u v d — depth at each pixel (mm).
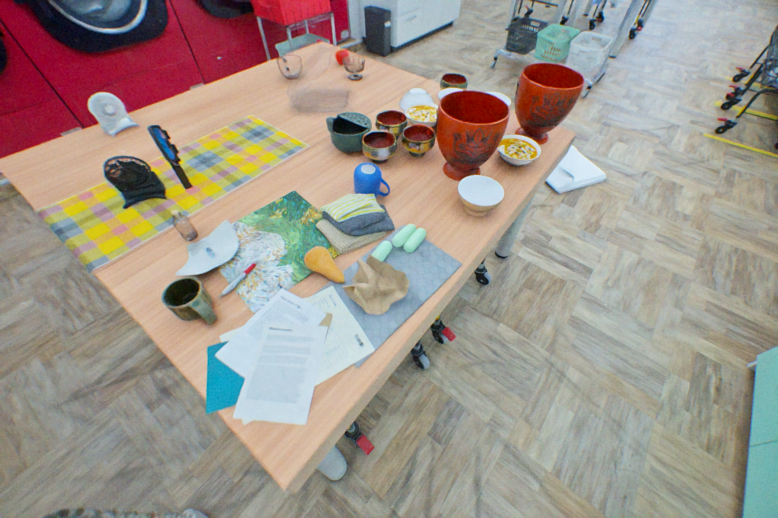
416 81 1648
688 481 1281
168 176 1141
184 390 1442
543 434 1367
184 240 964
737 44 4236
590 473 1287
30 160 1176
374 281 820
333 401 697
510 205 1093
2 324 1616
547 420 1401
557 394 1469
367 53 3796
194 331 788
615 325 1691
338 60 1717
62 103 2213
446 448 1327
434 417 1399
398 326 805
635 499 1240
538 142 1316
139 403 1405
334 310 828
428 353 1575
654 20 4785
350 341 777
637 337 1652
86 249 931
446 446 1332
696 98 3292
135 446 1308
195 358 747
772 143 2802
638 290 1830
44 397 1414
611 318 1716
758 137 2857
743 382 1527
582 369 1543
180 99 1477
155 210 1037
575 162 2457
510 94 3252
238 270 899
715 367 1567
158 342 769
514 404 1439
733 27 4643
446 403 1435
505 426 1383
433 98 1541
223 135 1306
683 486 1271
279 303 835
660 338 1652
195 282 812
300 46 3348
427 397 1449
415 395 1453
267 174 1162
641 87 3423
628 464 1309
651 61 3853
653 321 1711
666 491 1259
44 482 1233
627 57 3915
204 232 985
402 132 1195
